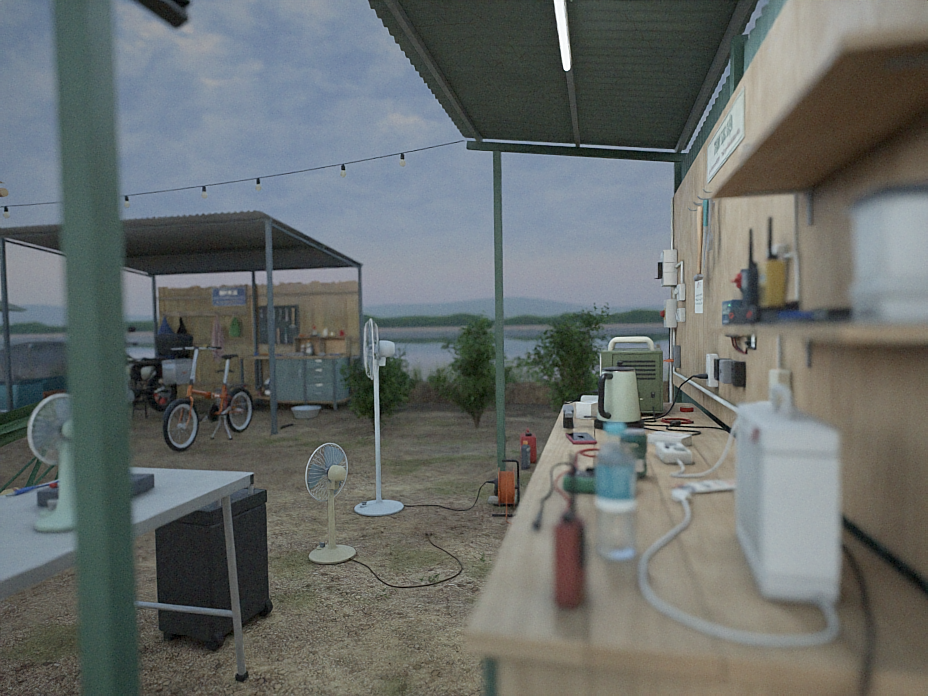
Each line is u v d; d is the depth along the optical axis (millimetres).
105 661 815
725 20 2291
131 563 850
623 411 2243
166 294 10753
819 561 834
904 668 680
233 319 10284
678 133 3666
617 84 3047
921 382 875
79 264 796
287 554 3324
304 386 9458
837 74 713
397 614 2602
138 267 10271
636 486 1469
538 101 3391
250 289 10376
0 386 9101
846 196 1134
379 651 2305
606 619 805
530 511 1283
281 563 3196
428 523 3813
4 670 2218
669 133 3680
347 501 4334
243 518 2470
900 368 935
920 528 880
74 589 2913
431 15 2539
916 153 884
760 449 889
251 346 10434
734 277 2070
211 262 9796
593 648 744
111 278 819
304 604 2712
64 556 1378
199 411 9438
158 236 8123
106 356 809
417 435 6922
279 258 9443
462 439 6680
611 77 2937
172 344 9328
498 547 3376
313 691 2056
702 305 2707
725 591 883
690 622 785
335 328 10060
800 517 838
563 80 3049
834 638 747
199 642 2395
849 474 1129
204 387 10661
